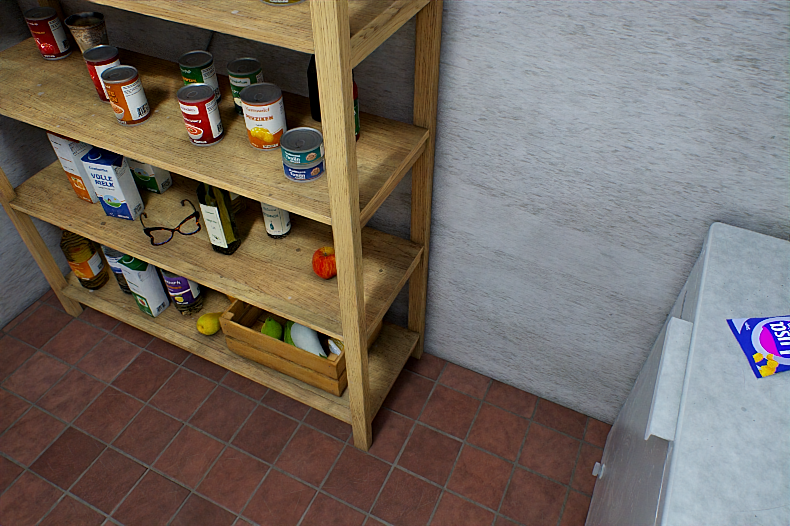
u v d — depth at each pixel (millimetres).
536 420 1790
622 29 1048
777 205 1127
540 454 1712
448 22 1184
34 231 1809
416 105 1302
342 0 819
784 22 934
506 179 1369
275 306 1424
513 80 1202
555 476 1665
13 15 1741
